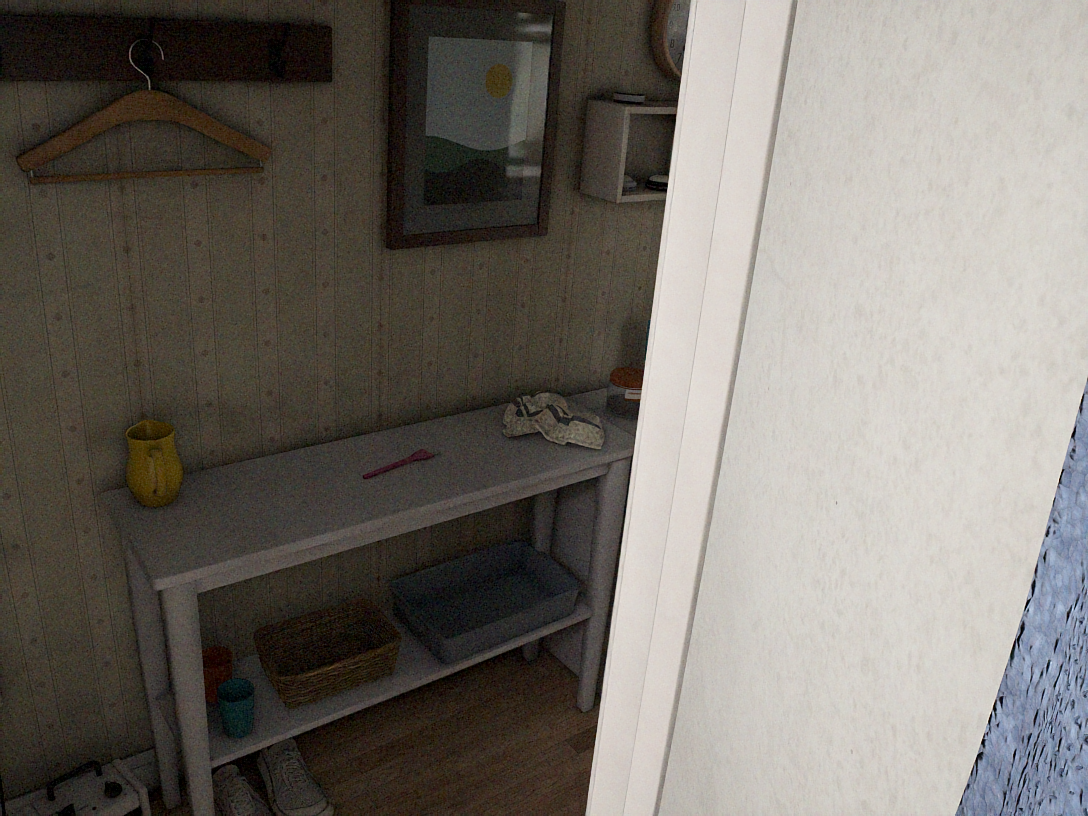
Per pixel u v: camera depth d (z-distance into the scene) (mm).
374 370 2084
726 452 570
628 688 762
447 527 2393
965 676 311
